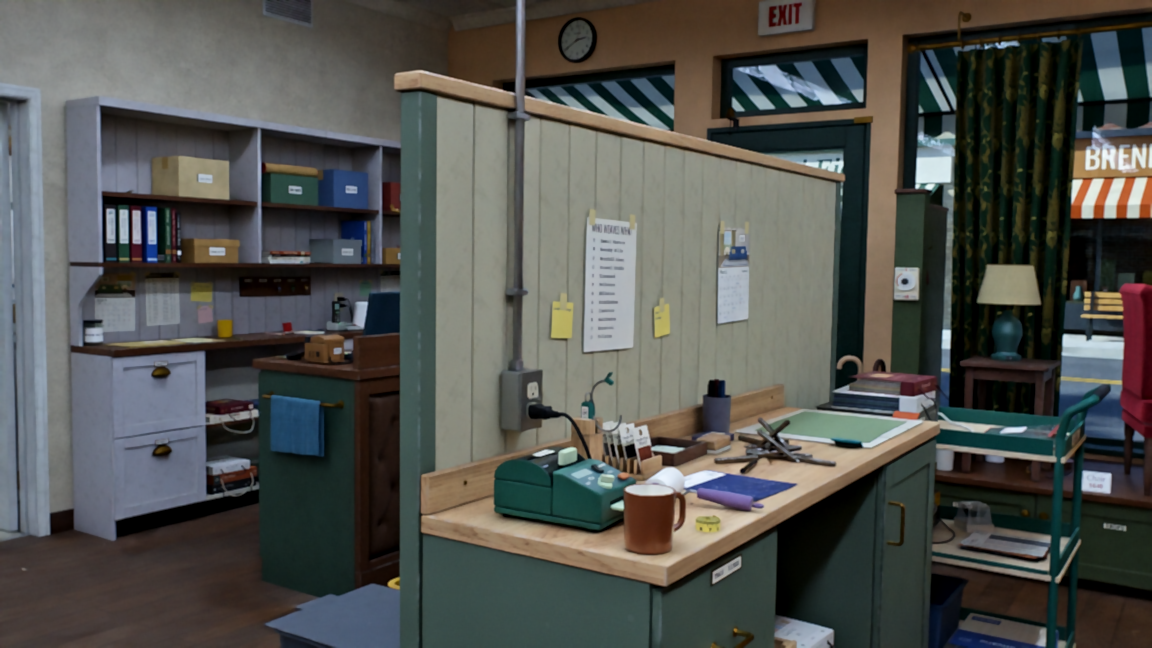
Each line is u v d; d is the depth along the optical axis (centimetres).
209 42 529.4
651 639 147.4
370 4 622.5
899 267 440.5
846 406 306.7
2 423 468.5
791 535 252.5
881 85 524.3
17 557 433.0
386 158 639.3
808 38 545.1
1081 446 302.8
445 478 173.5
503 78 662.6
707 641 160.0
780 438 230.0
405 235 169.8
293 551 395.0
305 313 589.5
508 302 190.2
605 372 221.0
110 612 368.5
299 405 380.0
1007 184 477.8
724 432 247.7
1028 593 405.0
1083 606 390.5
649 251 235.0
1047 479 428.0
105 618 362.4
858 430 260.0
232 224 540.4
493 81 668.6
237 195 536.9
